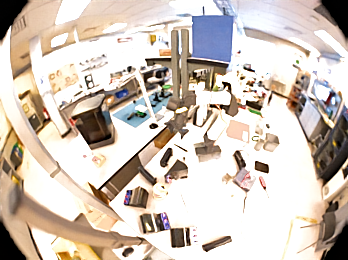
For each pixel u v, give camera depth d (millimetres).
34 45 709
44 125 2850
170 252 372
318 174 1077
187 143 936
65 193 1201
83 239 111
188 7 2104
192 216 520
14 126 118
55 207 959
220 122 653
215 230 446
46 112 1704
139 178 706
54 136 2302
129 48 3104
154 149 1707
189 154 850
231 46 551
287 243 528
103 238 161
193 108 1181
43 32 745
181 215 527
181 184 672
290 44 2477
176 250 380
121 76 2740
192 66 786
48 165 263
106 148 907
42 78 1295
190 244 387
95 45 2168
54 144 2052
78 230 110
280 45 2859
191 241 400
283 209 941
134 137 1007
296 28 1034
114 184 983
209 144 752
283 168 1448
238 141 926
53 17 568
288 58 2938
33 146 200
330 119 1095
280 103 3461
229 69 750
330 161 791
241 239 377
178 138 983
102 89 2323
